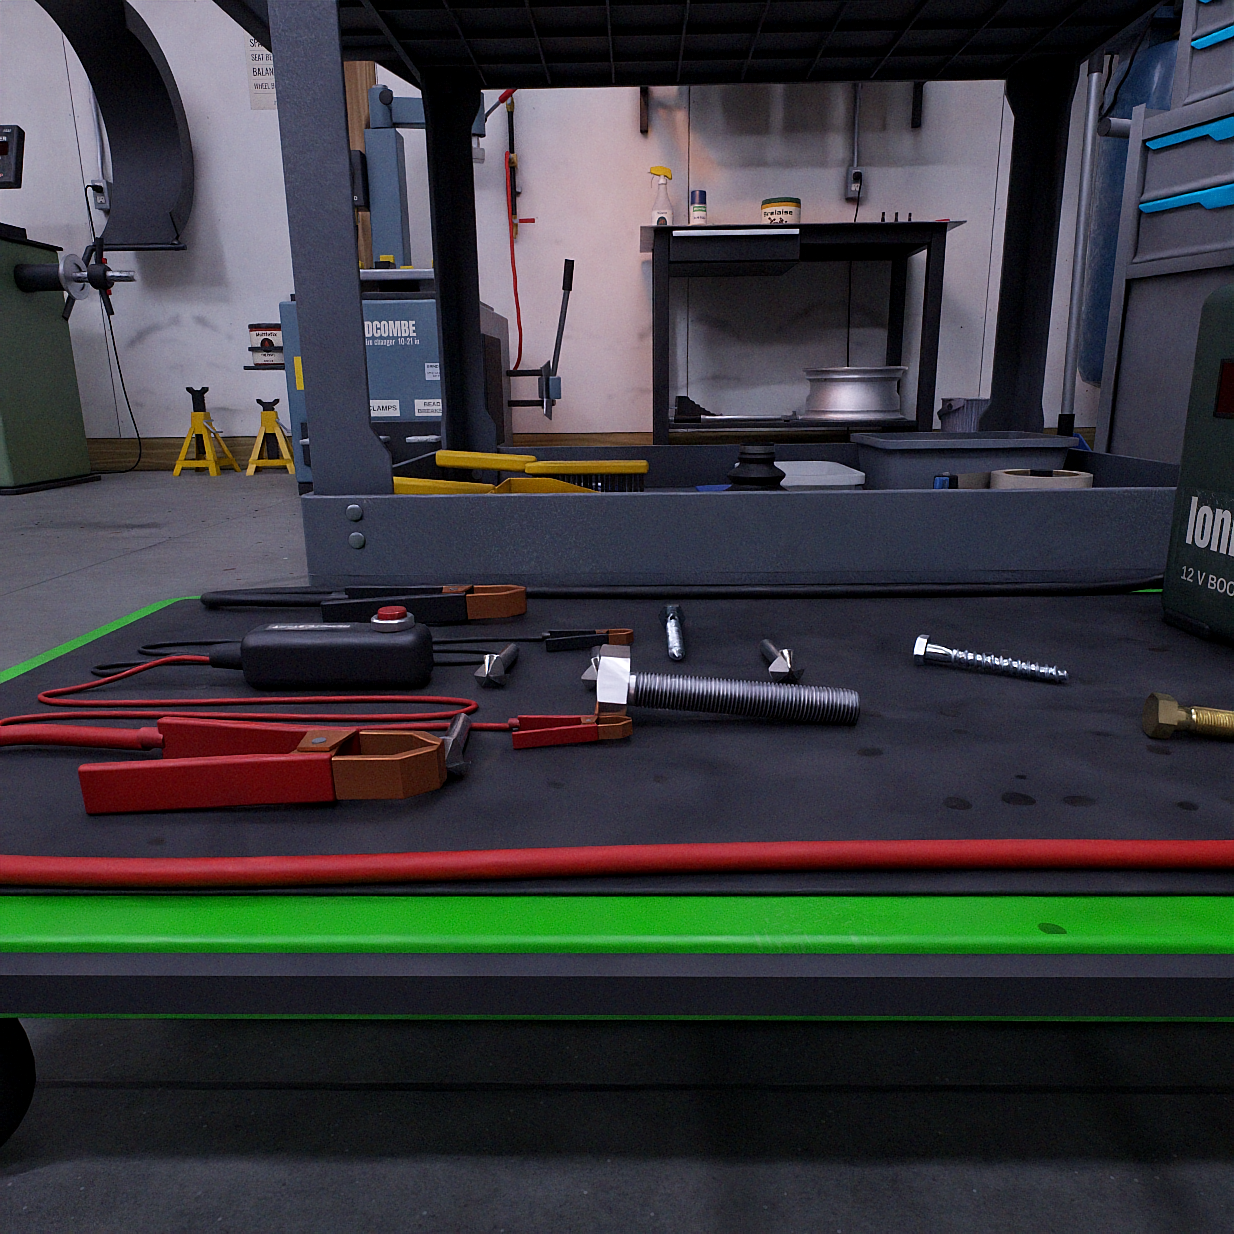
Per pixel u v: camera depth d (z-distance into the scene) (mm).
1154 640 587
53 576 1687
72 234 3671
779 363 3742
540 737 423
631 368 3758
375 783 359
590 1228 369
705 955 282
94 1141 414
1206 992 276
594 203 3605
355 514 802
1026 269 1332
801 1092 438
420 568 816
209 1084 448
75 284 3092
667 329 3164
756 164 3559
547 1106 431
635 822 351
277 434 3663
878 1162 398
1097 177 3218
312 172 748
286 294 3712
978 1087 440
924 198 3578
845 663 547
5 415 3006
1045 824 346
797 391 3768
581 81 1291
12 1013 293
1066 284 3646
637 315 3706
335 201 754
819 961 280
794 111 3510
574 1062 459
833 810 359
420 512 804
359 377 788
